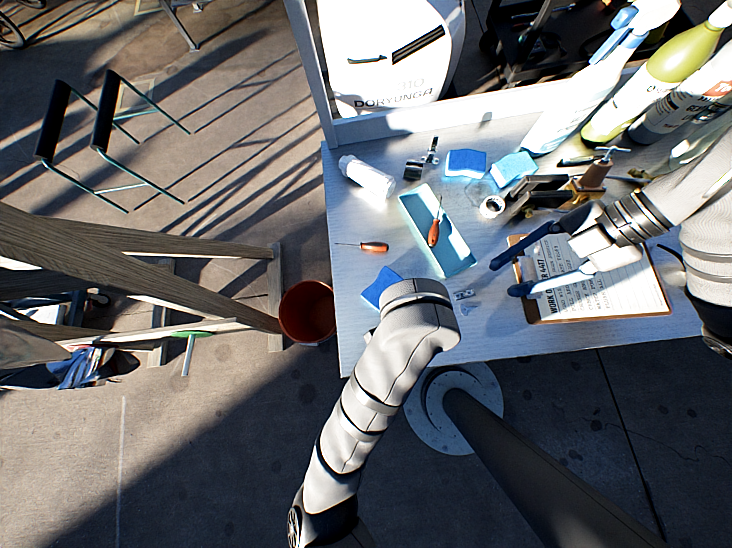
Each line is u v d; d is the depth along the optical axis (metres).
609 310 0.487
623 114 0.505
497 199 0.554
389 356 0.223
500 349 0.490
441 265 0.540
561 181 0.496
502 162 0.567
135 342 0.959
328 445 0.273
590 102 0.451
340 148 0.650
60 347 0.494
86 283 0.431
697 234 0.257
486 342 0.496
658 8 0.330
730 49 0.412
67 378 0.845
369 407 0.237
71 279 0.411
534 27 1.194
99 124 1.181
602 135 0.557
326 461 0.276
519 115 0.628
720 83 0.436
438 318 0.198
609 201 0.549
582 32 1.488
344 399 0.265
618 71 0.411
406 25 1.140
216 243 0.914
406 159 0.624
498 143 0.612
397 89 1.426
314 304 1.362
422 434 1.118
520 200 0.518
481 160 0.573
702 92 0.457
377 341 0.236
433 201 0.576
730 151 0.202
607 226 0.279
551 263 0.520
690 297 0.342
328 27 1.154
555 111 0.483
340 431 0.261
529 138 0.564
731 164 0.202
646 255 0.507
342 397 0.271
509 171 0.559
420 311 0.201
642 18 0.336
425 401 1.074
